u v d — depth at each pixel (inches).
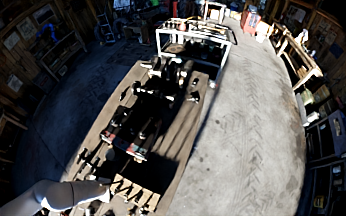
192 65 65.81
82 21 100.39
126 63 84.97
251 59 79.23
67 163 49.26
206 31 41.92
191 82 27.85
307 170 28.08
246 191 35.78
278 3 67.08
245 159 43.37
